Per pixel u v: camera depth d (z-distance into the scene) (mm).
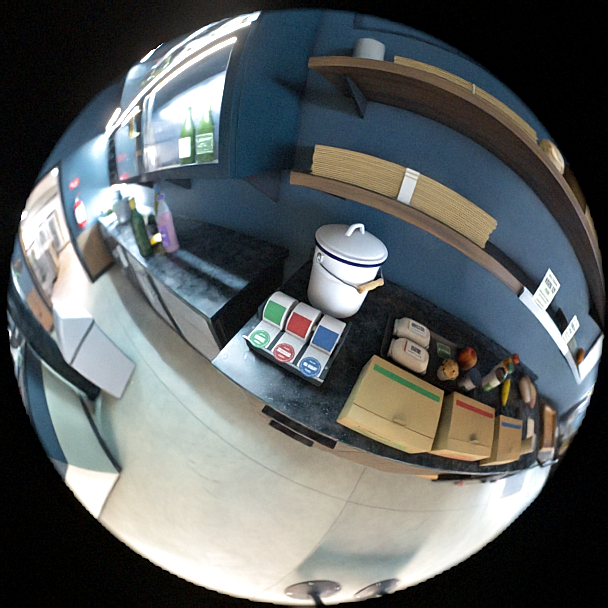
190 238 776
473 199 322
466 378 403
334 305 511
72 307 523
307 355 413
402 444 284
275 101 274
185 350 1298
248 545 392
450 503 541
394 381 365
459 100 79
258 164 394
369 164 261
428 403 330
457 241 255
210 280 599
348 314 544
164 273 594
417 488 737
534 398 327
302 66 207
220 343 681
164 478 599
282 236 755
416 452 286
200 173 366
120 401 840
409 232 504
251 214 748
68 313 434
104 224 952
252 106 243
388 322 561
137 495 374
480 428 269
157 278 583
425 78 75
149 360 1156
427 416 309
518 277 221
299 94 305
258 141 339
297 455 941
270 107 281
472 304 511
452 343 529
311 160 490
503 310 435
